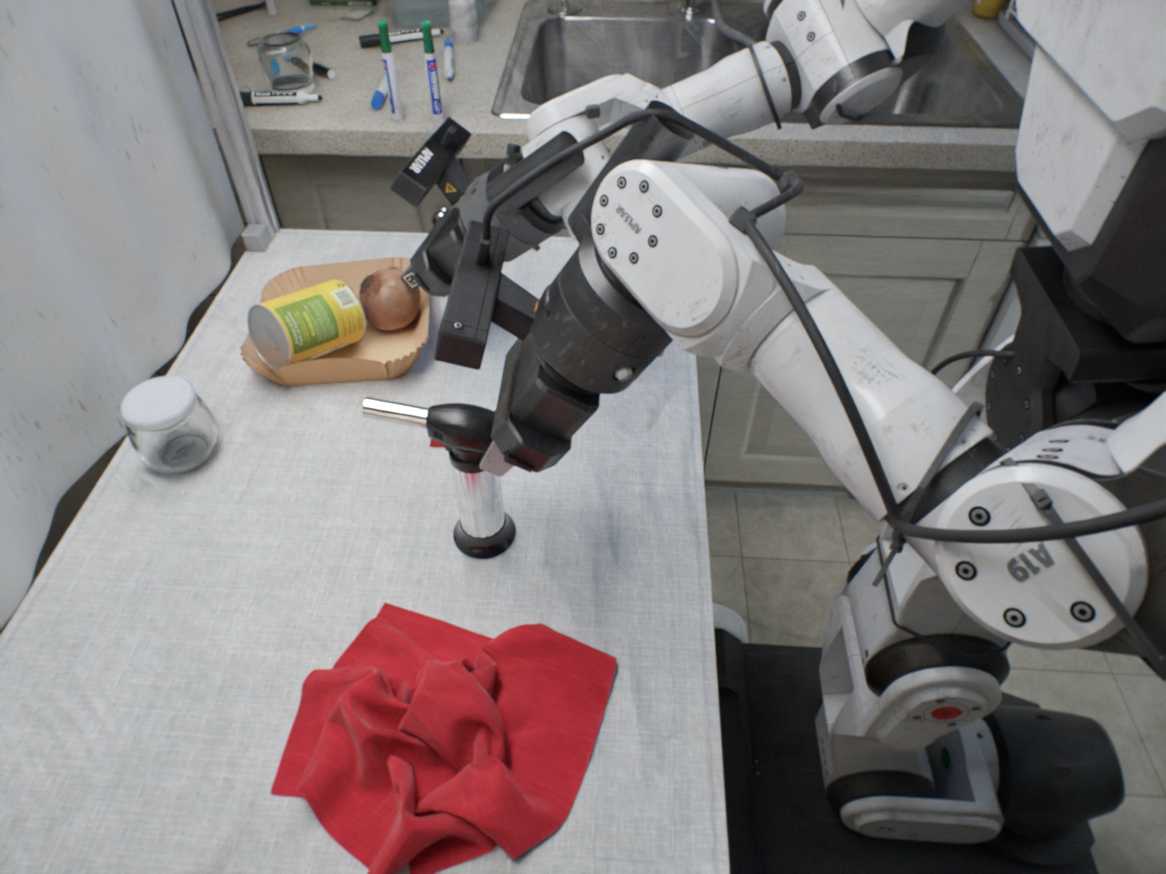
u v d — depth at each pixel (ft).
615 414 2.769
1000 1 4.601
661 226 1.388
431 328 3.121
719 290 1.328
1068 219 1.539
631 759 1.923
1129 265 1.464
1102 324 1.740
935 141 3.572
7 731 1.986
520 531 2.415
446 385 2.885
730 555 5.574
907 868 3.654
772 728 4.131
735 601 5.311
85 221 2.518
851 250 4.194
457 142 2.629
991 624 1.094
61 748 1.954
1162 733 4.638
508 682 2.044
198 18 2.908
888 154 3.618
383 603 2.241
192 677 2.086
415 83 4.090
